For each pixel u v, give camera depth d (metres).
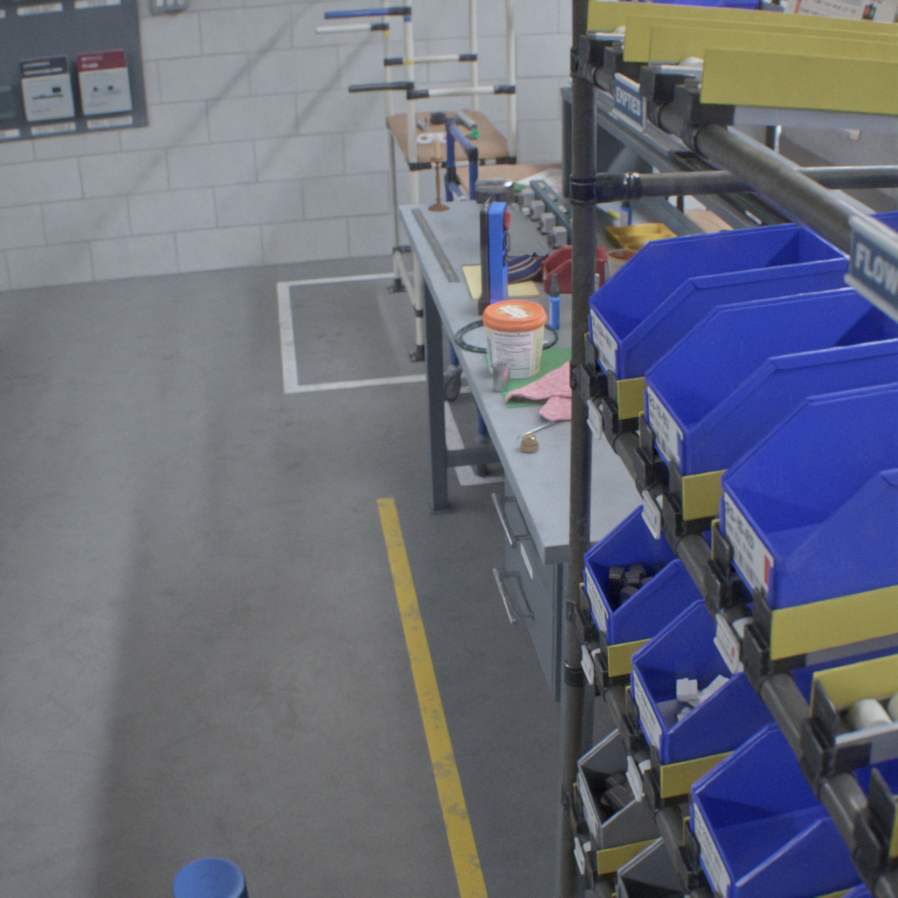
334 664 2.968
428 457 3.945
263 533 3.544
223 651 3.025
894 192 2.617
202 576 3.342
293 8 5.287
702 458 1.101
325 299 5.325
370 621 3.130
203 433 4.157
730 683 1.215
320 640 3.060
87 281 5.685
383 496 3.722
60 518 3.653
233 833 2.444
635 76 1.158
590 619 1.548
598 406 1.402
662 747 1.253
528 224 3.068
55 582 3.327
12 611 3.198
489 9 5.417
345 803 2.523
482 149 4.433
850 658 1.227
